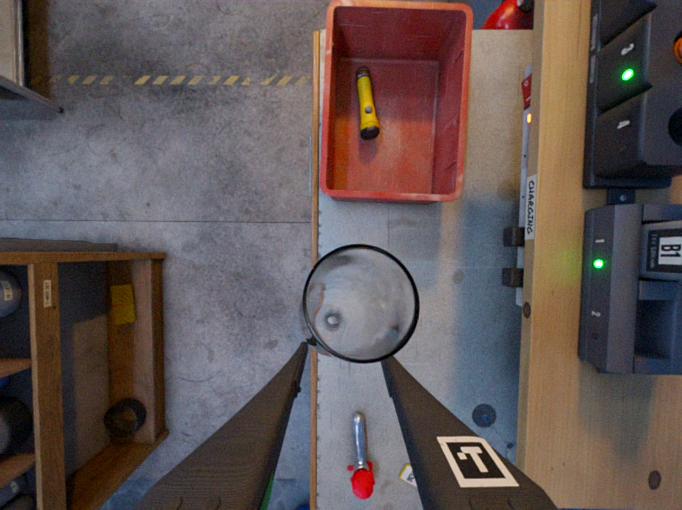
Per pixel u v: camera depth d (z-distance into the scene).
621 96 0.267
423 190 0.553
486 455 0.081
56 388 0.926
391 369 0.134
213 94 1.455
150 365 1.402
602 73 0.284
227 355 1.517
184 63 1.450
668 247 0.248
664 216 0.265
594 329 0.294
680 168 0.258
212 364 1.520
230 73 1.450
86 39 1.451
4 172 1.487
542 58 0.304
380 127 0.549
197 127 1.464
